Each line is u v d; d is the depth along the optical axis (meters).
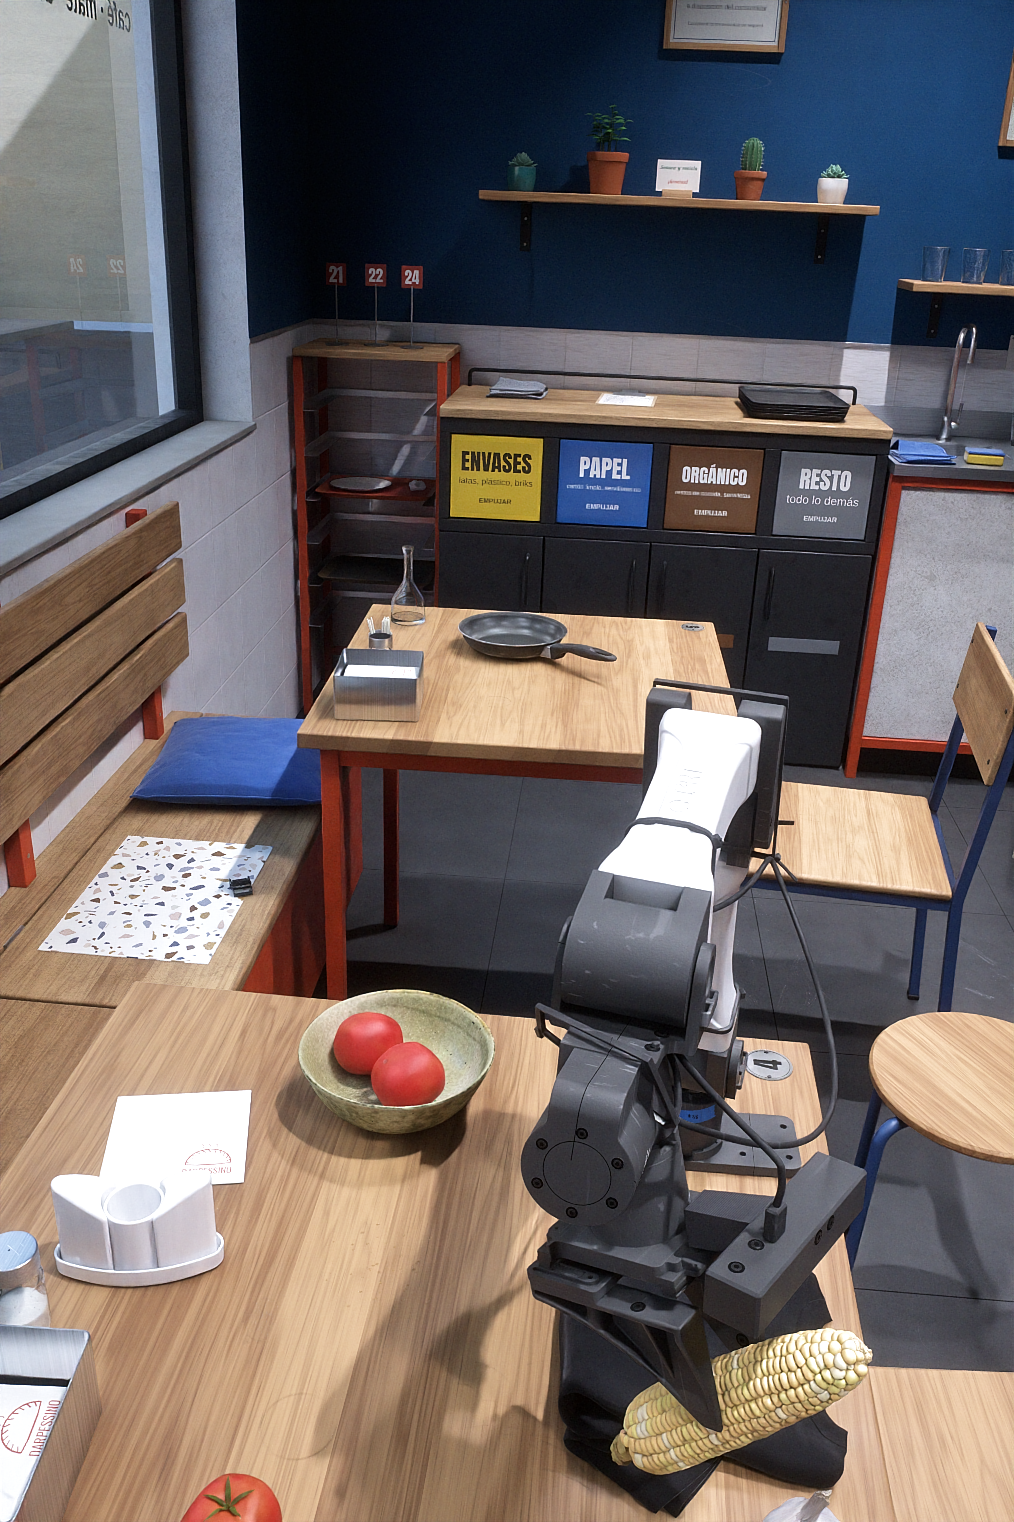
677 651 2.356
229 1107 1.123
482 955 2.725
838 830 2.313
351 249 3.713
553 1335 0.908
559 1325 0.900
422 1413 0.844
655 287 3.681
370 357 3.505
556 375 3.807
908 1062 1.692
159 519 2.471
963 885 2.103
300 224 3.586
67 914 1.965
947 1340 1.815
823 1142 1.110
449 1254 0.976
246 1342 0.892
